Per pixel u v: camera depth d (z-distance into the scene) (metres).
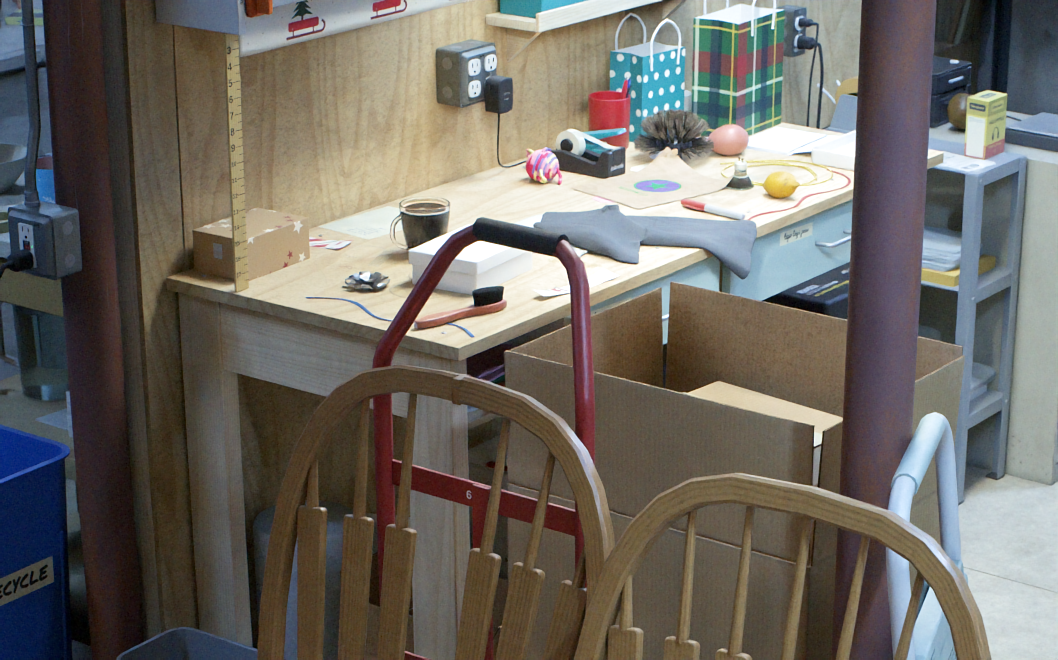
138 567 4.199
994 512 5.565
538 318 3.856
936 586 2.788
